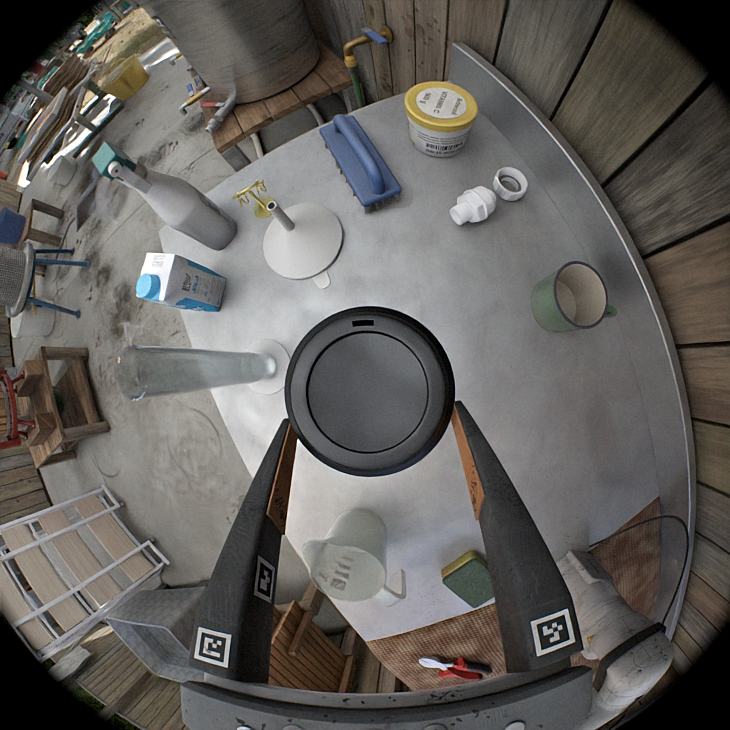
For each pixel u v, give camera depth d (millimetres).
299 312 445
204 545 1388
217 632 67
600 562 383
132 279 1446
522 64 272
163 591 1250
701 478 269
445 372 148
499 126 399
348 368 150
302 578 1323
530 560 80
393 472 150
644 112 157
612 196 301
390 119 432
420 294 426
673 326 289
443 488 421
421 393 146
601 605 245
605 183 310
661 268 273
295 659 719
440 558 420
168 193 301
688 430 280
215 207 391
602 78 174
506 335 413
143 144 1479
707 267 188
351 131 349
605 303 316
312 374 151
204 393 1377
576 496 396
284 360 442
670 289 271
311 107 1297
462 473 418
